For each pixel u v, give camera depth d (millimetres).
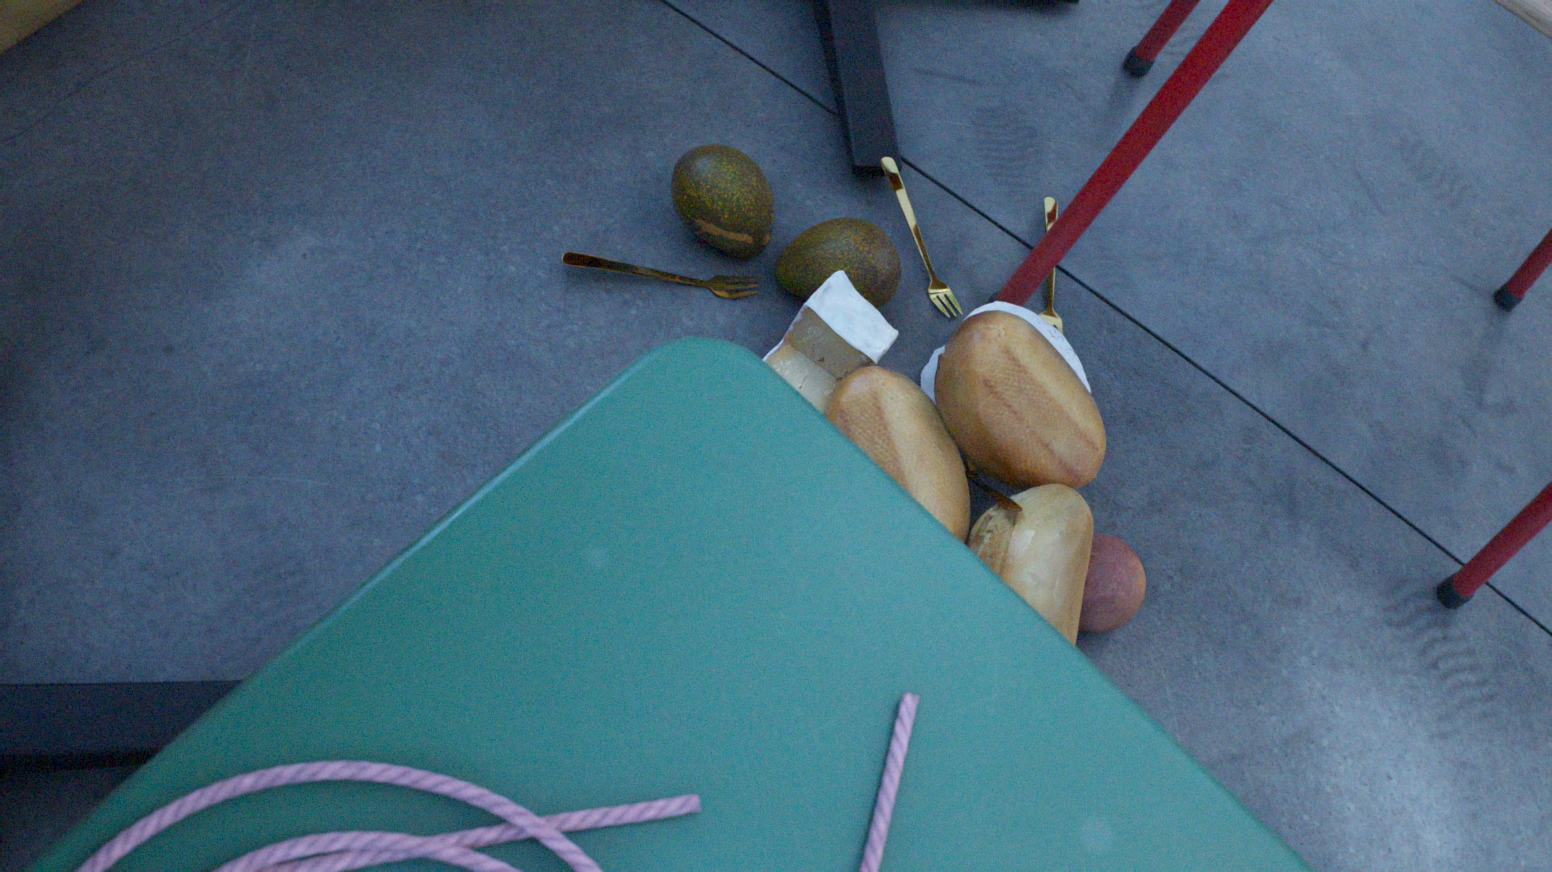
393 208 973
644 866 333
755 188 971
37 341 847
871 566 393
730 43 1149
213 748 320
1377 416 1112
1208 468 1034
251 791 317
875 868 342
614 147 1054
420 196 984
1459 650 1005
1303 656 965
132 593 780
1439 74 1420
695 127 1085
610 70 1096
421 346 919
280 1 1052
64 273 878
